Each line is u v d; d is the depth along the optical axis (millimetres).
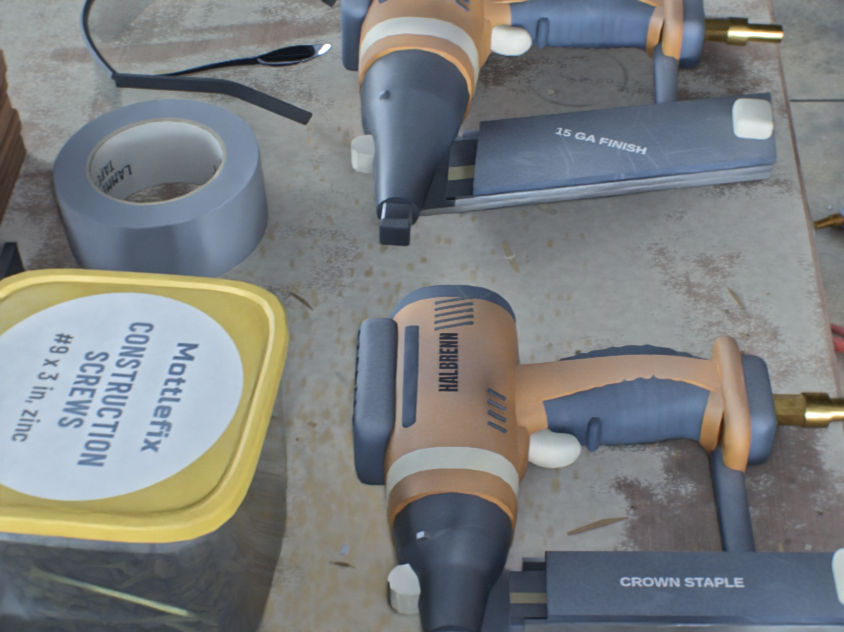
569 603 721
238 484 662
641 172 938
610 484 812
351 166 1002
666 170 941
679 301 904
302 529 800
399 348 809
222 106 1052
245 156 936
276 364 710
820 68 2331
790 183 973
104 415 695
